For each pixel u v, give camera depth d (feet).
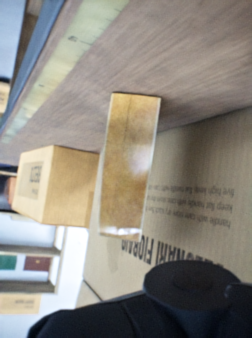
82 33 0.551
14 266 10.521
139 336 0.230
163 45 0.554
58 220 2.045
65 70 0.735
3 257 10.347
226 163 0.832
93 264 1.662
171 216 1.039
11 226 11.351
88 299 1.627
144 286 0.270
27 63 0.831
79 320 0.232
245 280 0.708
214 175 0.869
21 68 1.028
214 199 0.854
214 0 0.416
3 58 8.764
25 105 1.121
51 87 0.876
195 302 0.246
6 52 8.323
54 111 1.151
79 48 0.611
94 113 1.096
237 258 0.742
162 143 1.176
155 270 0.295
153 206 1.160
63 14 0.505
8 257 10.422
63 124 1.360
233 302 0.246
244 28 0.468
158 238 1.093
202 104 0.837
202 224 0.885
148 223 1.175
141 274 1.164
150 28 0.506
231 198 0.794
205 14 0.448
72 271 12.180
